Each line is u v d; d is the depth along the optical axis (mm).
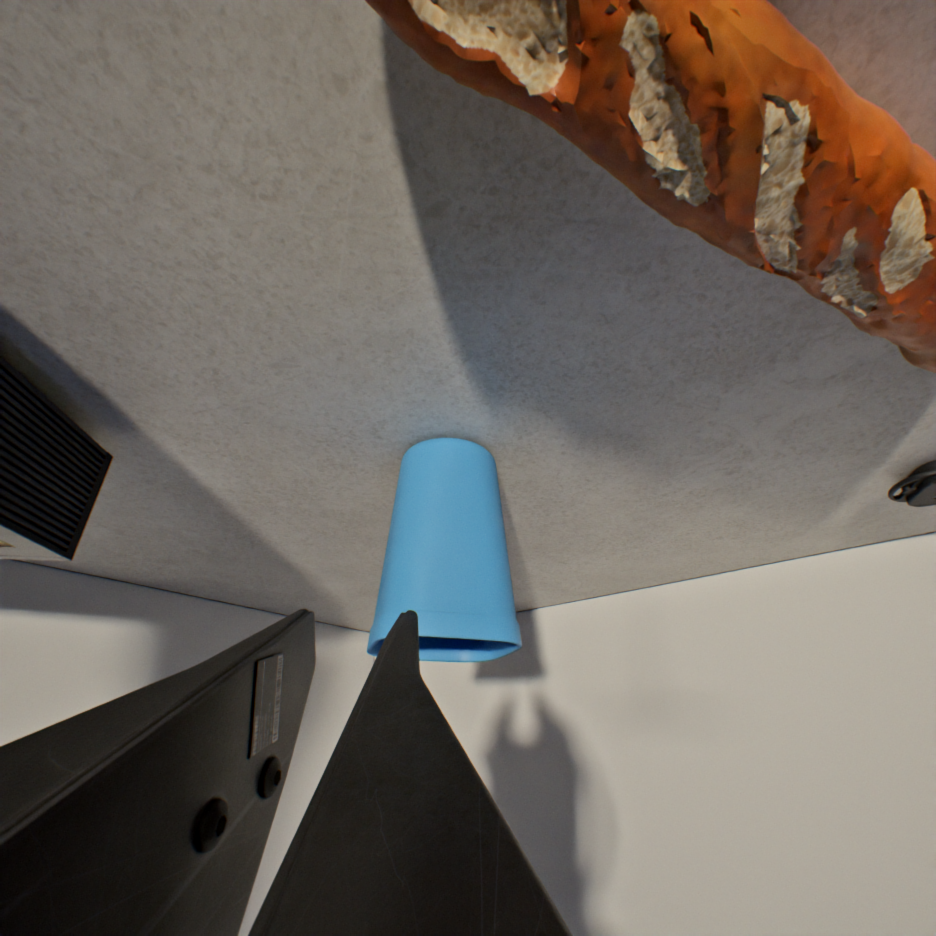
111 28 113
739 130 105
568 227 156
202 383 223
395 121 129
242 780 74
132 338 198
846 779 357
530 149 135
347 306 184
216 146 135
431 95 124
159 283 175
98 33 114
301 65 119
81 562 442
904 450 272
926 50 116
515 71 100
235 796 72
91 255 165
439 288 177
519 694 549
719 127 105
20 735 407
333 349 204
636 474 296
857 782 352
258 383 223
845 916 333
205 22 112
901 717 351
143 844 55
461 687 601
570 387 226
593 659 511
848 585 398
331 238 160
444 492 238
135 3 109
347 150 136
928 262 135
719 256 165
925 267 137
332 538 387
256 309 185
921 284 141
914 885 319
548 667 539
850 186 116
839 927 333
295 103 126
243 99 125
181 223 155
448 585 214
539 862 469
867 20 111
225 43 115
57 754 52
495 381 222
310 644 99
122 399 233
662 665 466
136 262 167
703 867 390
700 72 98
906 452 274
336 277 173
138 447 271
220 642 545
